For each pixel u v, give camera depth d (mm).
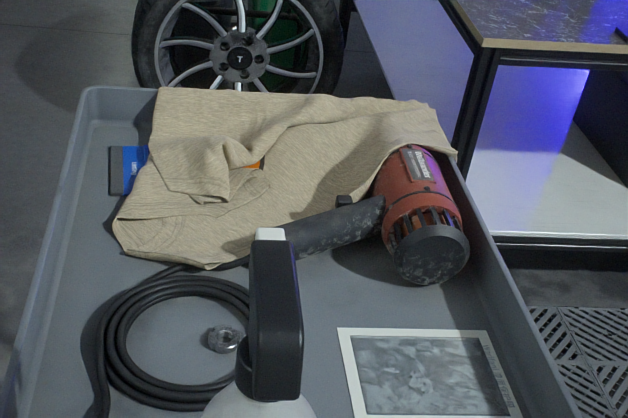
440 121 2465
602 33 1792
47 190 2331
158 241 809
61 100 2767
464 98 1825
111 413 632
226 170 887
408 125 949
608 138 2359
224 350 692
